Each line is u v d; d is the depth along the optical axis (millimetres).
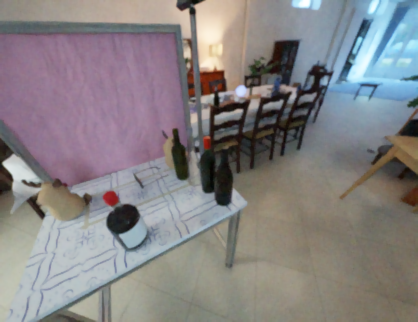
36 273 502
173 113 931
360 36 5821
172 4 2912
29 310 426
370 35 6181
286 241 1260
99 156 856
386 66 6895
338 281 1026
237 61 4104
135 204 721
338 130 2887
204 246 1263
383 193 1611
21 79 577
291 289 1005
